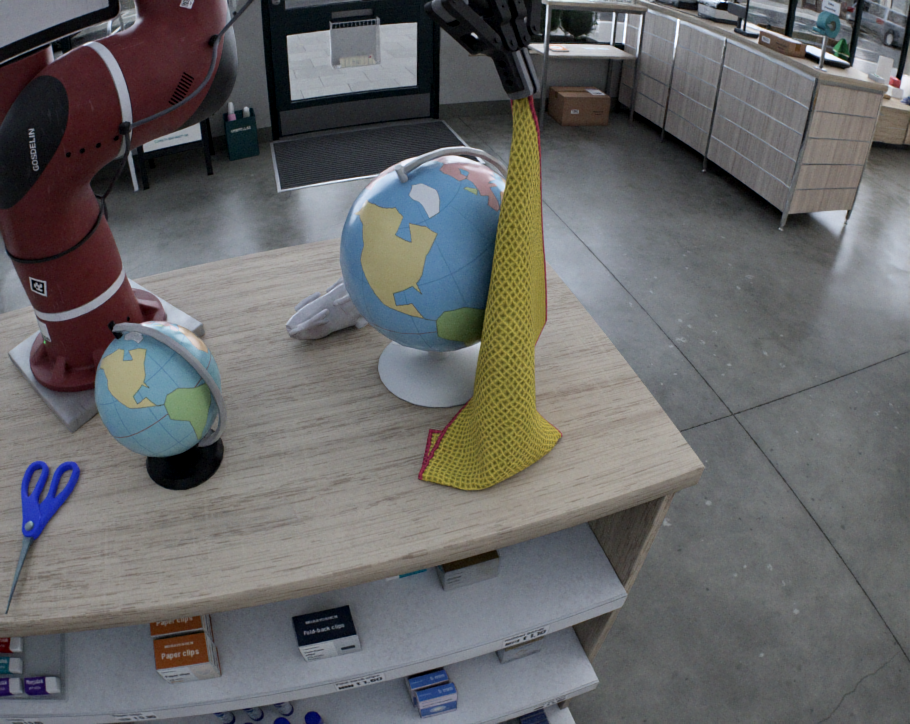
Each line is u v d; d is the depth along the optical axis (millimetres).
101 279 639
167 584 495
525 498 590
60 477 572
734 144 3280
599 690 1307
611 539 811
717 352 2270
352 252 569
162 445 509
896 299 2651
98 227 621
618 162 3636
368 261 554
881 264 2918
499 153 3647
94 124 482
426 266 537
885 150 4686
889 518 1648
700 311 2470
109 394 484
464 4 387
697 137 3593
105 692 620
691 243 2903
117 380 482
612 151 3774
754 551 1596
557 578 805
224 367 719
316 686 675
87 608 462
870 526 1631
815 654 1326
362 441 640
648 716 1247
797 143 2792
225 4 580
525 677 937
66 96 449
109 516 544
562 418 672
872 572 1501
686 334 2348
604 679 1329
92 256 615
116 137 513
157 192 3277
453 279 542
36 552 497
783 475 1808
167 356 501
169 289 844
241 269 883
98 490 566
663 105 3835
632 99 4035
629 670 1345
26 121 437
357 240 562
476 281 548
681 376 2161
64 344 644
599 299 2504
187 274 874
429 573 808
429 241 533
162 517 550
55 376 649
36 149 455
